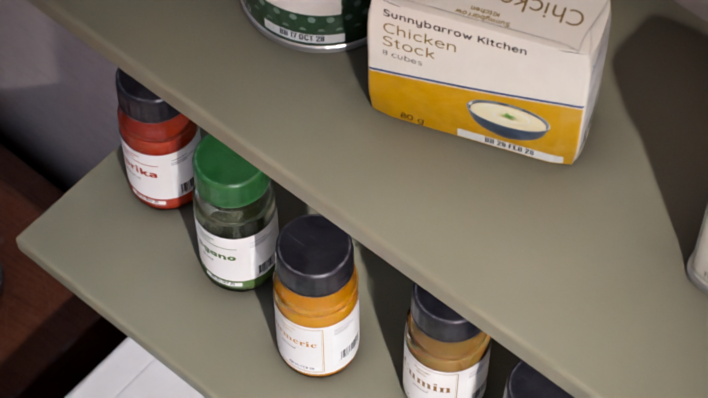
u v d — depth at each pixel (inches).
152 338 38.92
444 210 27.98
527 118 27.65
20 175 55.44
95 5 30.17
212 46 29.69
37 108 54.00
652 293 27.18
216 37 29.79
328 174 28.34
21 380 51.67
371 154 28.54
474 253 27.56
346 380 38.38
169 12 30.08
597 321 26.93
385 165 28.43
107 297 39.47
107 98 49.78
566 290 27.21
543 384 33.84
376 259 39.97
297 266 35.22
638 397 26.25
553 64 26.41
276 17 29.20
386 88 28.31
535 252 27.57
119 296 39.48
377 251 27.98
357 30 29.34
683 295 27.16
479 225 27.83
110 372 45.15
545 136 27.88
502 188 28.19
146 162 38.97
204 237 38.03
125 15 30.05
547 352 26.65
